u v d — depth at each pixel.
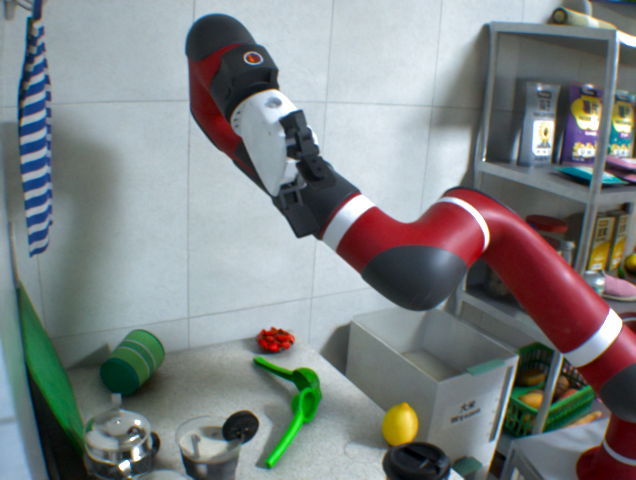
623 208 1.957
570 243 1.652
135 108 1.003
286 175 0.687
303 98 1.172
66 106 0.937
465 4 1.310
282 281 1.282
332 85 1.197
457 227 0.786
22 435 0.152
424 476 0.699
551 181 1.252
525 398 1.507
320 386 1.102
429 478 0.701
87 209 1.013
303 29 1.123
